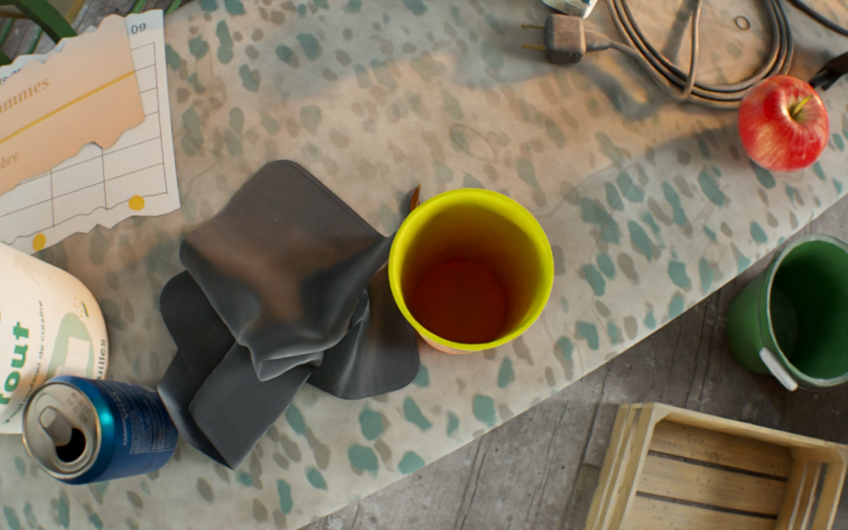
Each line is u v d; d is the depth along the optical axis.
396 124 0.475
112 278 0.451
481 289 0.443
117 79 0.489
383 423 0.426
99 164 0.472
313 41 0.493
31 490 0.413
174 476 0.417
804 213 0.457
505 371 0.433
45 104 0.486
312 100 0.481
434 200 0.329
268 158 0.471
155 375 0.434
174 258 0.454
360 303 0.429
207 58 0.492
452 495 1.223
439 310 0.440
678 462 1.215
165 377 0.431
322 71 0.487
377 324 0.427
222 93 0.484
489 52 0.489
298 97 0.482
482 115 0.476
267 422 0.415
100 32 0.501
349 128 0.475
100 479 0.321
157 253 0.455
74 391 0.316
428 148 0.470
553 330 0.439
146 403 0.379
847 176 0.464
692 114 0.476
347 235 0.454
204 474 0.418
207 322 0.431
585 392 1.266
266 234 0.453
